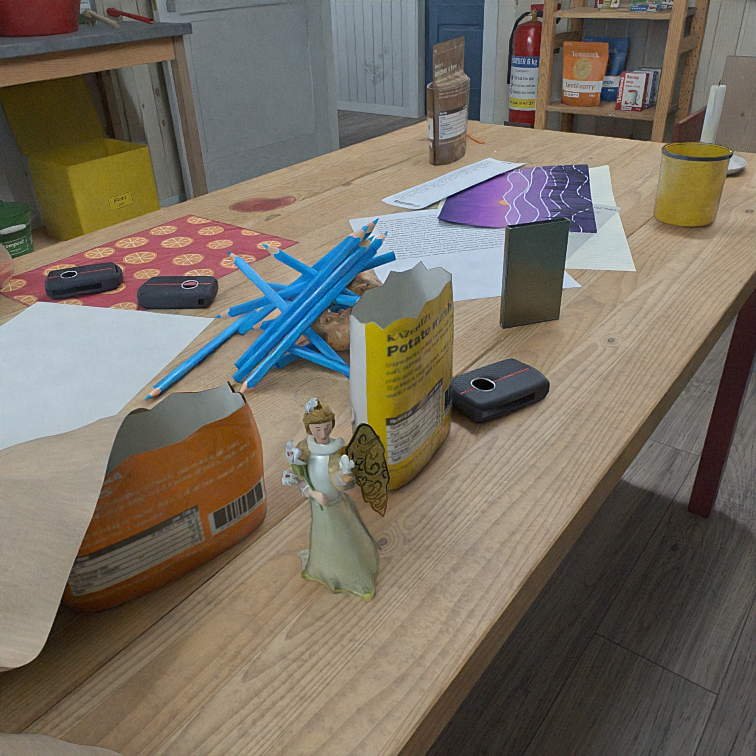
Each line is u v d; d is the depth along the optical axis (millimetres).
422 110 5170
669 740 1083
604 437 529
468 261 828
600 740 1087
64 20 2337
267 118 3604
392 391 438
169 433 431
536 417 555
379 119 5174
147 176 2784
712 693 1148
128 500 377
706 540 1441
